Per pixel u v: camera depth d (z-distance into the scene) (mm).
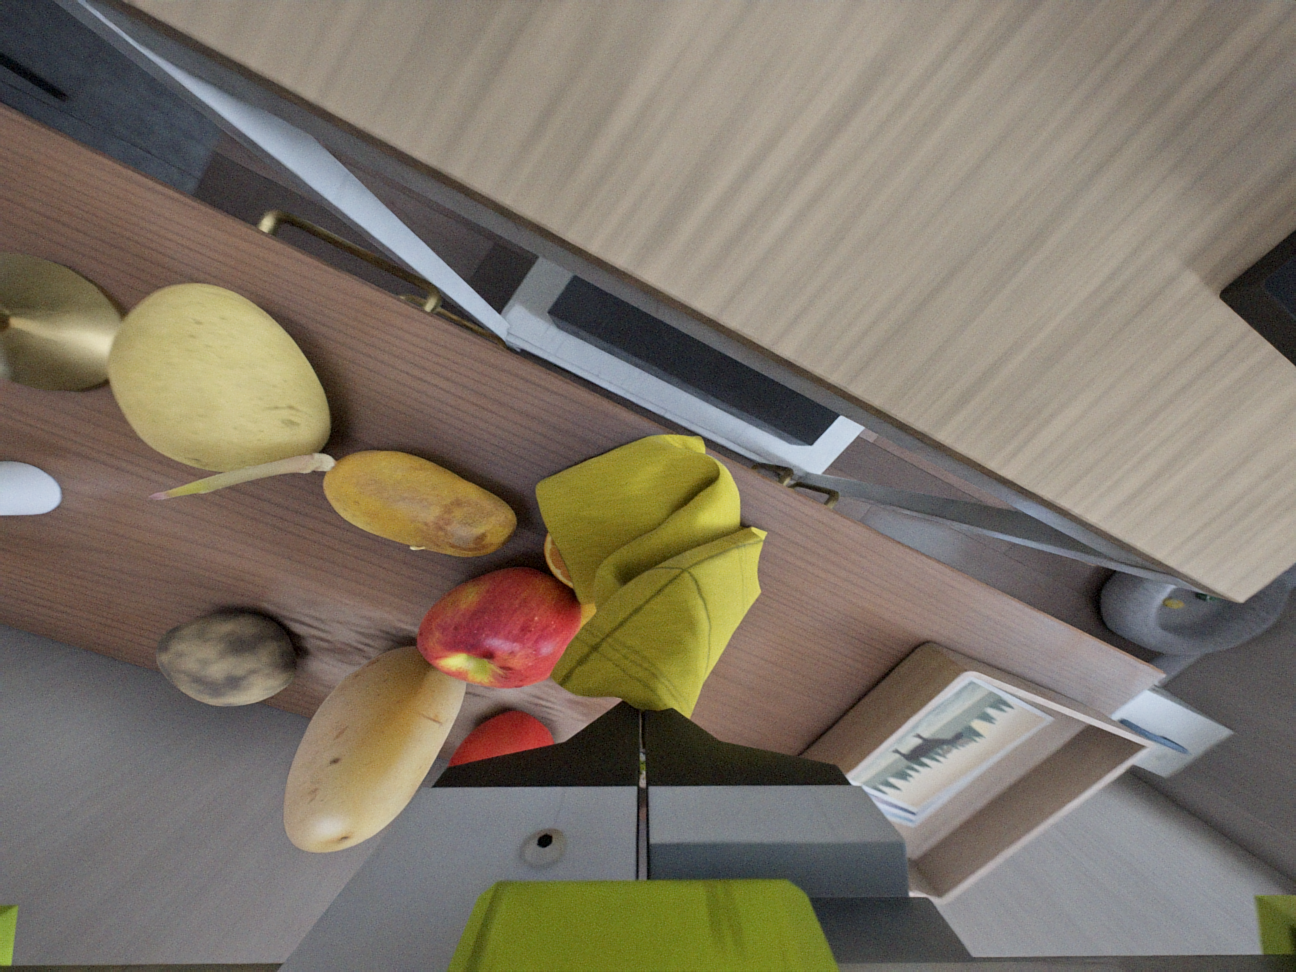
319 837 139
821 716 272
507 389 203
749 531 197
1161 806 966
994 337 212
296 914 174
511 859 51
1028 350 215
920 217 194
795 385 253
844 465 1041
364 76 170
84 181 171
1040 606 1194
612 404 208
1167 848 720
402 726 172
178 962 150
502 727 231
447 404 204
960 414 223
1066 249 201
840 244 196
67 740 194
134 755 200
